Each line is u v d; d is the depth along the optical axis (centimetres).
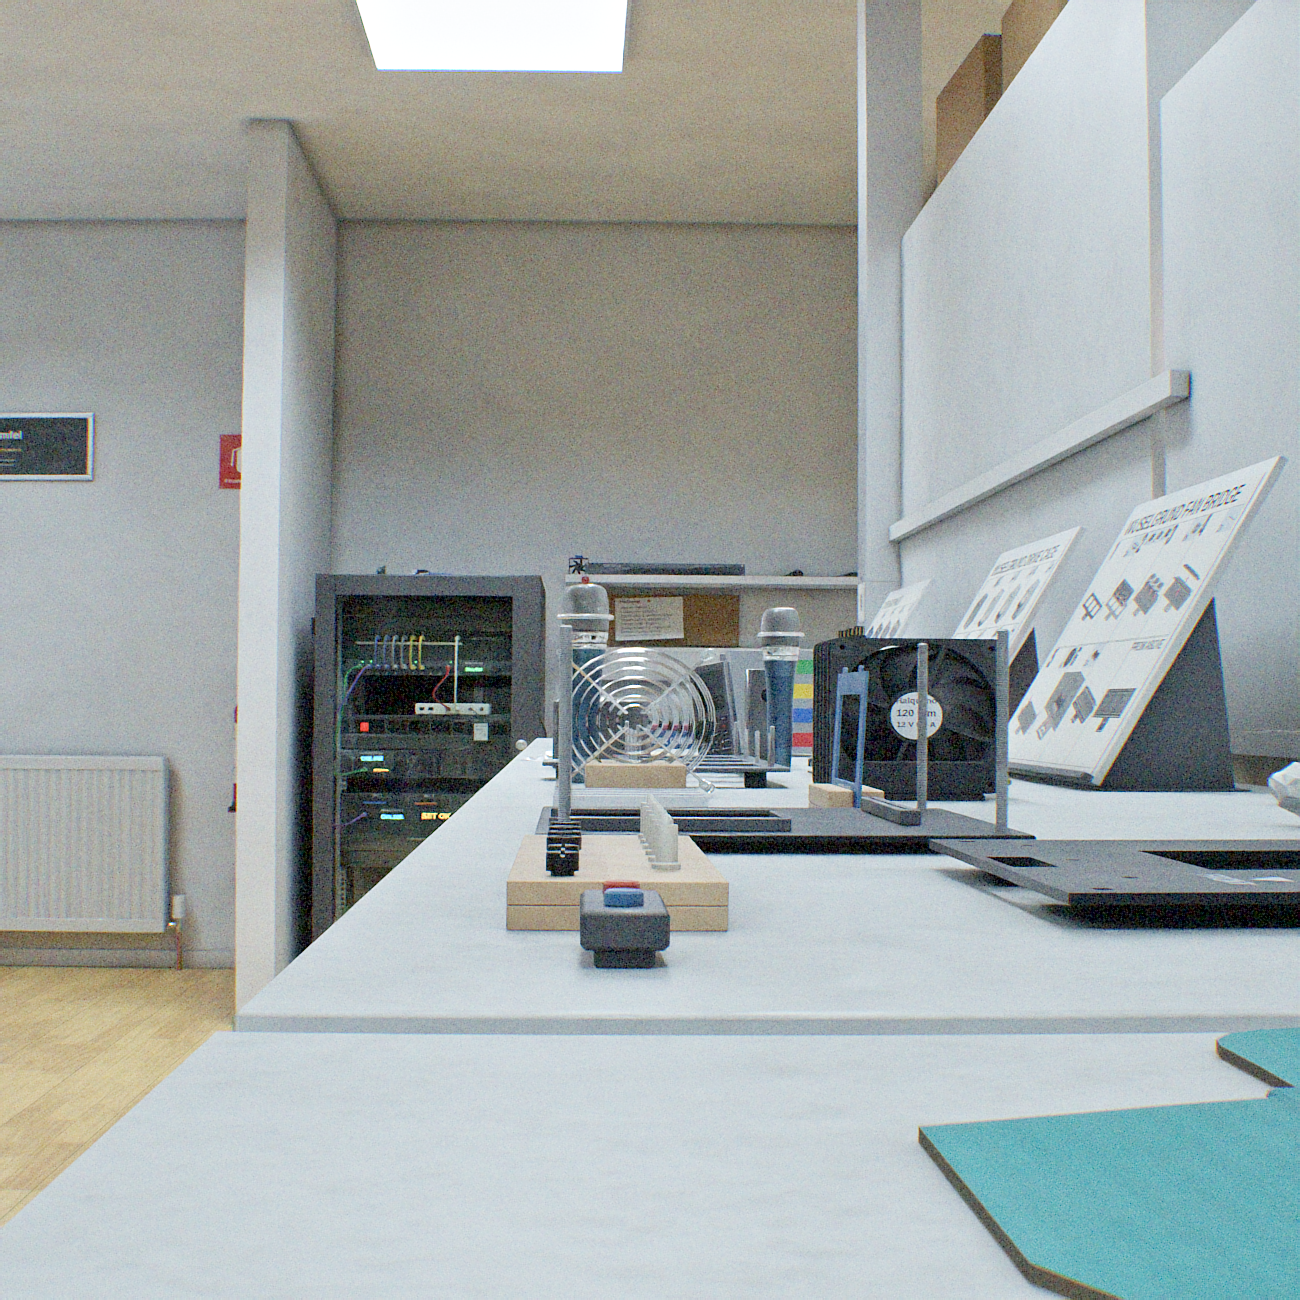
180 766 672.0
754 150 587.7
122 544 672.9
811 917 66.8
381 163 604.2
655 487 677.7
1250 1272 23.4
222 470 673.9
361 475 675.4
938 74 512.6
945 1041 42.0
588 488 677.2
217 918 671.3
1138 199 233.1
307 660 617.4
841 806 125.2
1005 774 96.0
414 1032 45.8
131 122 558.6
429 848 97.2
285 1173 29.7
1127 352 238.3
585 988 49.7
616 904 54.1
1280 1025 46.3
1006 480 295.9
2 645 671.2
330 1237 26.1
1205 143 207.3
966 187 338.4
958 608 344.9
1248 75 193.2
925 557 378.1
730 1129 33.2
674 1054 40.3
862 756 124.3
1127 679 174.0
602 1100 35.6
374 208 660.5
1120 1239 25.0
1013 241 301.6
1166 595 177.6
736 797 153.2
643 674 670.2
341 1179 29.3
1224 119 200.9
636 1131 33.0
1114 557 207.3
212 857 671.6
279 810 560.6
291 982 50.2
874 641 151.3
